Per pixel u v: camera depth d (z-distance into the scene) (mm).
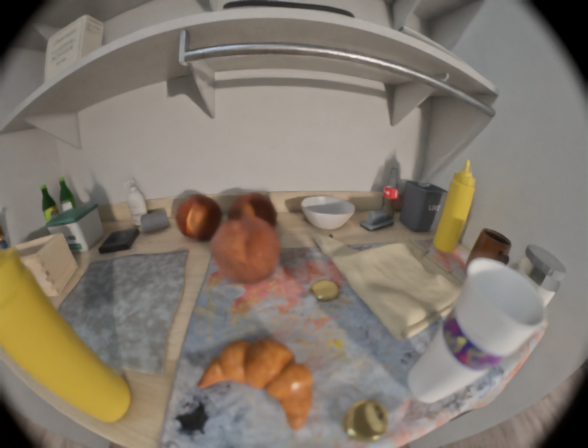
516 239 285
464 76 260
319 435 135
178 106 486
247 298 322
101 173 532
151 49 230
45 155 374
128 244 438
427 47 224
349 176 648
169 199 603
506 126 267
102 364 125
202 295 321
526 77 152
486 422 212
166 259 403
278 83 492
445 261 402
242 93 496
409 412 140
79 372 86
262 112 530
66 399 65
